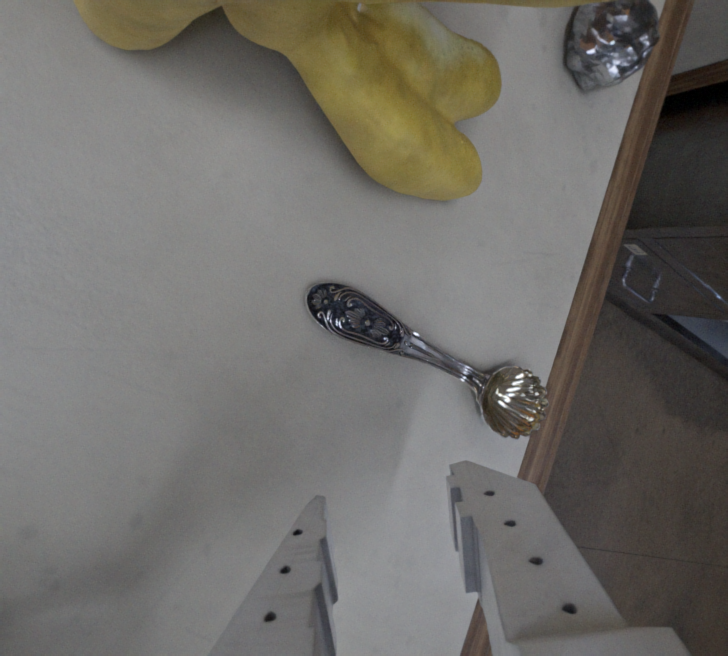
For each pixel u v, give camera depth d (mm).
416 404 191
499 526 89
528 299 218
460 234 193
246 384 154
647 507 1829
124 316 133
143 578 143
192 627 153
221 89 140
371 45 125
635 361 1670
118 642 142
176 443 144
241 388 153
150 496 142
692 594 2119
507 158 202
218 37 138
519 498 96
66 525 131
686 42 762
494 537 86
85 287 128
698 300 1124
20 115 117
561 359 235
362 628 189
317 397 167
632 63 200
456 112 160
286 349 159
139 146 131
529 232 213
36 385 124
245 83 143
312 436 168
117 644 142
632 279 1138
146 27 103
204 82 137
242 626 76
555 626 67
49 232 122
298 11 98
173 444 144
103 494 135
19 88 116
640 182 905
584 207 232
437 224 186
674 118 892
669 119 899
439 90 148
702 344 1528
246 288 150
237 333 150
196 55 135
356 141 136
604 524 1684
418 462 194
